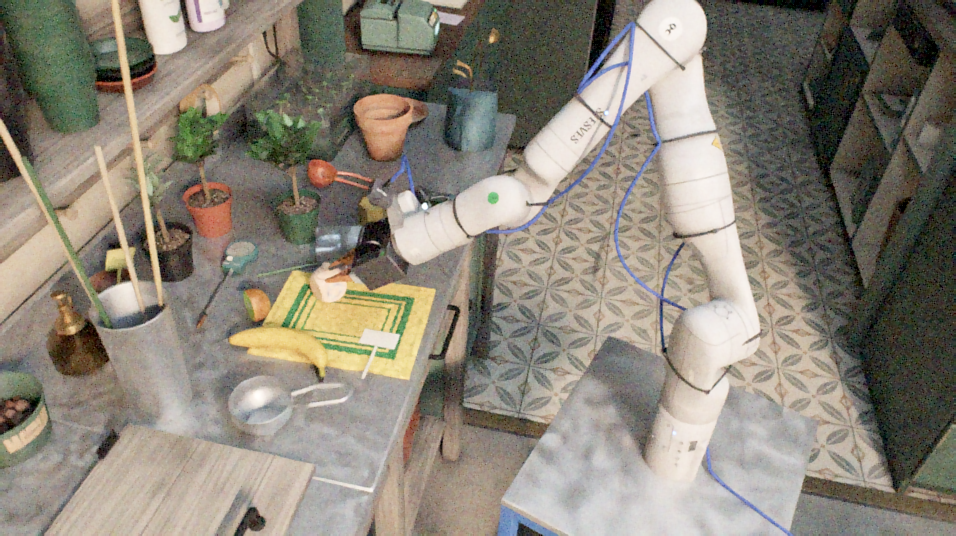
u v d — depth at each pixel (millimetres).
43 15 886
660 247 2899
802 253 2912
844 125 3129
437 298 1307
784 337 2529
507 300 2611
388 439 1063
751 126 3738
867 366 2393
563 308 2591
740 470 1207
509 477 2035
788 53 4516
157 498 953
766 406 1317
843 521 1977
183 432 1056
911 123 2505
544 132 1007
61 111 966
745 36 4703
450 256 1403
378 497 1187
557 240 2903
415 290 1315
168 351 1006
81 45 943
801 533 1942
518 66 3145
